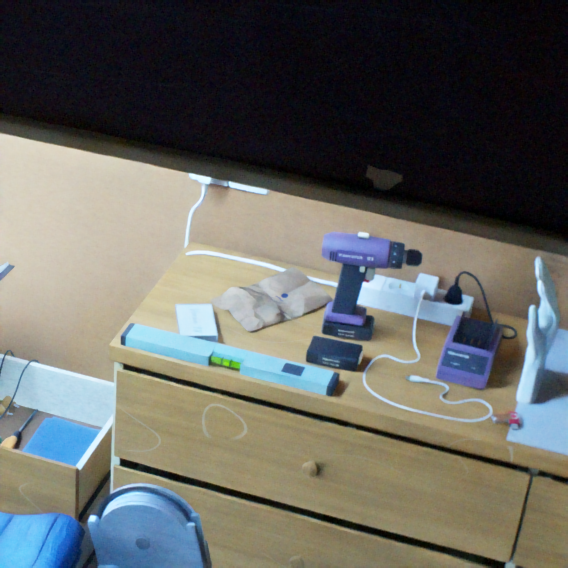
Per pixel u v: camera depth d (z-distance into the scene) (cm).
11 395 331.7
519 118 46.3
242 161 51.3
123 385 274.5
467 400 256.8
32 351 339.8
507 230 47.8
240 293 284.0
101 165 307.7
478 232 48.3
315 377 259.1
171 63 50.6
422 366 266.3
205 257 298.4
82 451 316.2
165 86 51.1
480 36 45.5
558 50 44.6
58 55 52.3
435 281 277.1
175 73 50.7
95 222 315.3
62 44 52.0
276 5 47.9
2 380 330.6
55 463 285.7
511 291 282.3
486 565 261.2
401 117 48.0
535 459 245.0
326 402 257.3
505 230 47.8
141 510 198.9
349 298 270.4
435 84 46.9
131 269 317.3
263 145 50.7
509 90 45.9
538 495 248.5
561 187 46.8
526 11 44.4
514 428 248.6
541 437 247.6
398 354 269.5
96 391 321.3
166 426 275.1
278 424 264.2
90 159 308.1
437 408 255.2
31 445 317.6
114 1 50.3
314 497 268.9
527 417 252.6
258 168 51.0
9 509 296.8
